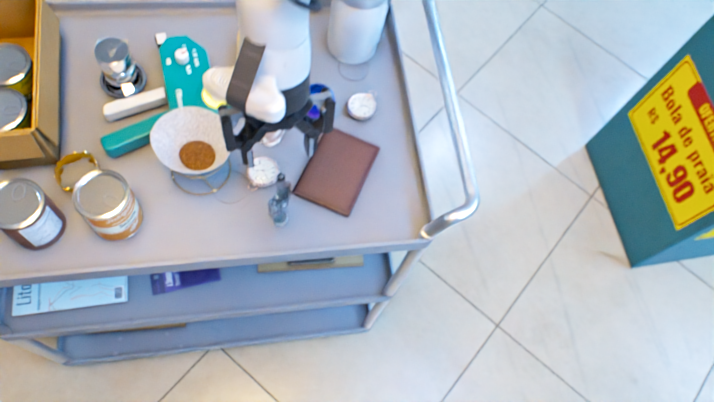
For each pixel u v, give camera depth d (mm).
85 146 926
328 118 713
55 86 898
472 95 2124
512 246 1899
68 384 1565
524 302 1826
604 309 1852
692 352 1832
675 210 1686
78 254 855
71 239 863
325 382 1652
